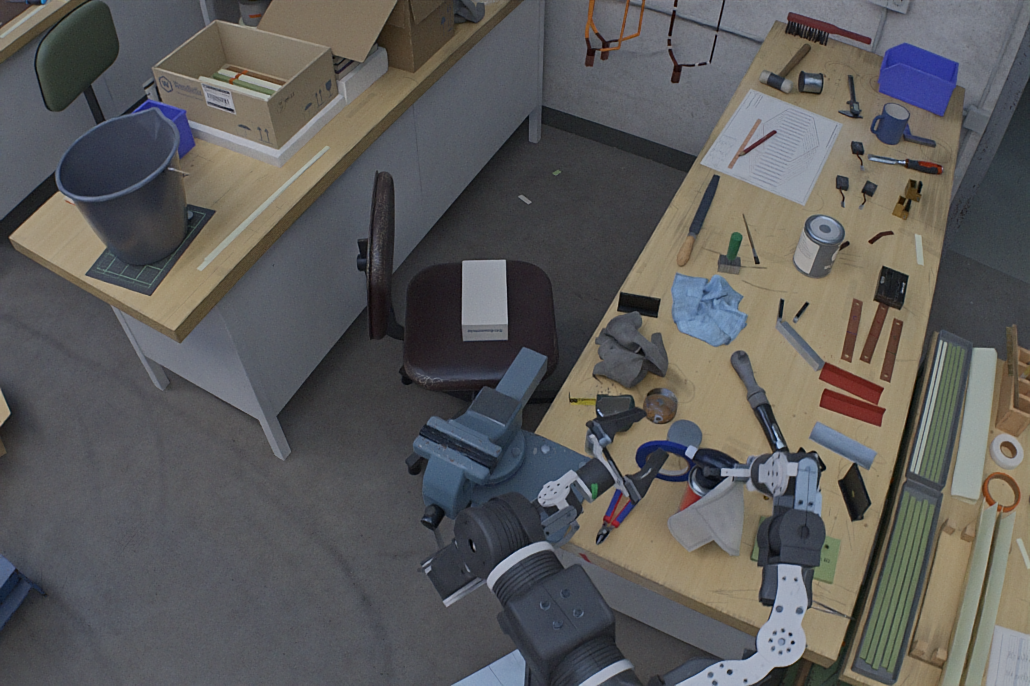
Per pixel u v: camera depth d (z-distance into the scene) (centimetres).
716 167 209.1
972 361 175.3
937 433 163.7
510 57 291.0
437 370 212.6
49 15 272.3
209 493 244.1
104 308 290.9
